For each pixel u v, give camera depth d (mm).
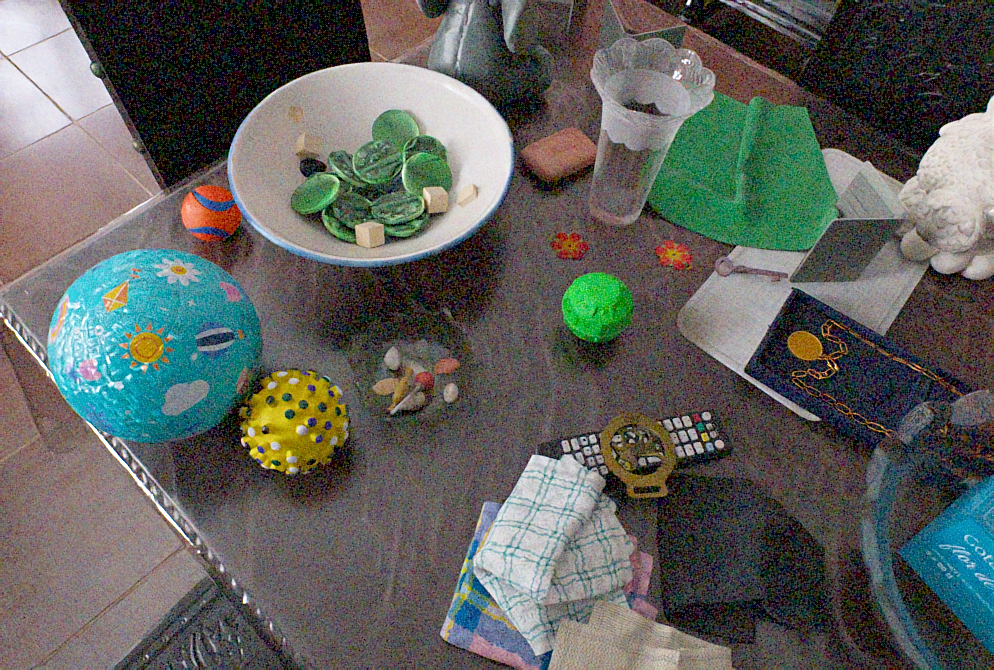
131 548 1365
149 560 1354
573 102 975
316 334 753
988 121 763
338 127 856
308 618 600
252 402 615
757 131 940
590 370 746
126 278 565
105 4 835
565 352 756
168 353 556
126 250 801
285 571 620
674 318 787
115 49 873
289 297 777
